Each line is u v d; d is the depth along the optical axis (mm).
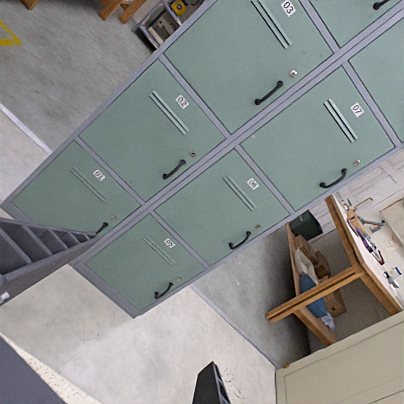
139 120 1092
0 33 1935
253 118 1064
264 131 1079
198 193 1191
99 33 3185
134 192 1207
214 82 1025
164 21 4172
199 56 996
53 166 1184
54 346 1145
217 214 1223
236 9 936
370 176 4327
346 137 1070
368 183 4221
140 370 1365
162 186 1189
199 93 1042
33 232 100
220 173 1152
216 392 125
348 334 2688
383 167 4274
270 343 2346
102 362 1252
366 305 2788
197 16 950
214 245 1282
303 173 1132
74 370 1152
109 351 1302
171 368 1501
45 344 1126
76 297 1325
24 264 81
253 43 971
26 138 1613
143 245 1304
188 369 1580
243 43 972
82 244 120
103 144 1136
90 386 1164
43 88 1958
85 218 1269
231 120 1071
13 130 1575
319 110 1039
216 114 1066
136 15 4406
